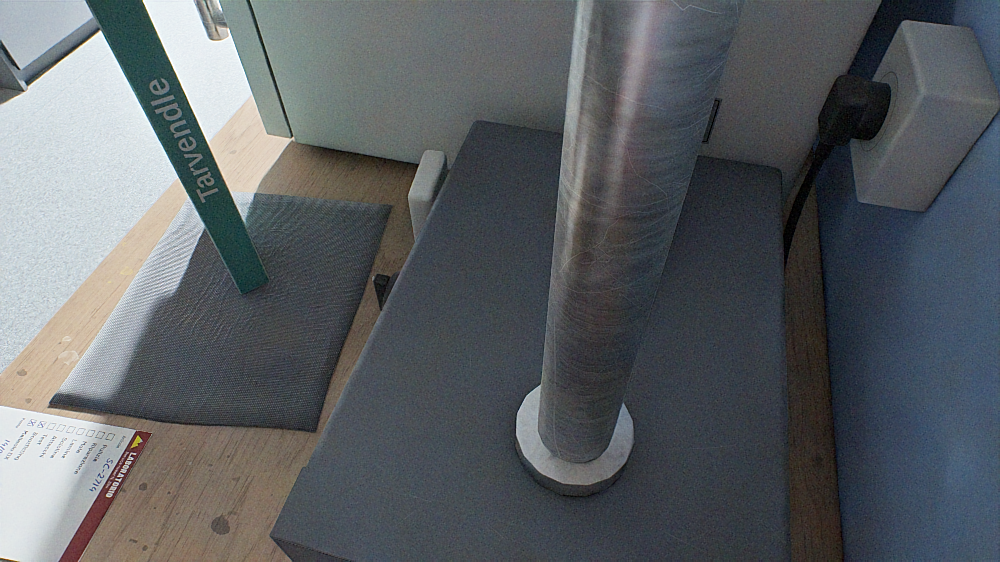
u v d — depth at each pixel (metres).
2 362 1.572
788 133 0.501
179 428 0.472
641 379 0.347
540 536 0.294
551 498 0.305
